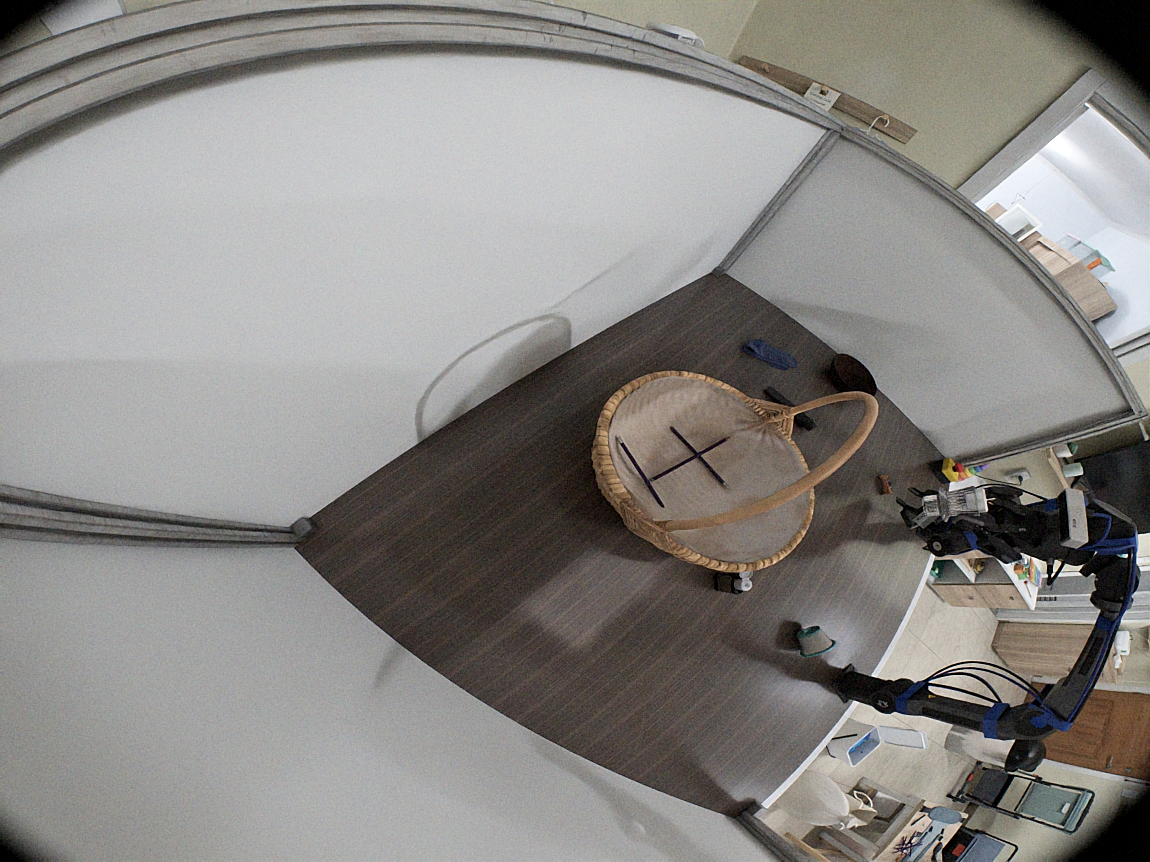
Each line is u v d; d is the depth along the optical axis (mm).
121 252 86
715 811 353
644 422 608
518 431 621
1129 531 129
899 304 650
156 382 154
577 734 419
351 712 227
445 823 141
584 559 548
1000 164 376
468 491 565
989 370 566
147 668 117
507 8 62
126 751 61
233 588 270
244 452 273
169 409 176
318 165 120
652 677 477
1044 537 215
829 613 561
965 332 561
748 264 875
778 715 459
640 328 774
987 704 1184
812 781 873
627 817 252
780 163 465
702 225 544
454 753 253
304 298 196
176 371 161
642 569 554
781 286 861
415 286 263
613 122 199
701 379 524
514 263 324
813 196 588
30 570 92
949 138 425
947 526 495
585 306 557
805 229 675
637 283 618
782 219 693
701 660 498
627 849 178
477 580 509
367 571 486
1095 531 168
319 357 256
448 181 183
